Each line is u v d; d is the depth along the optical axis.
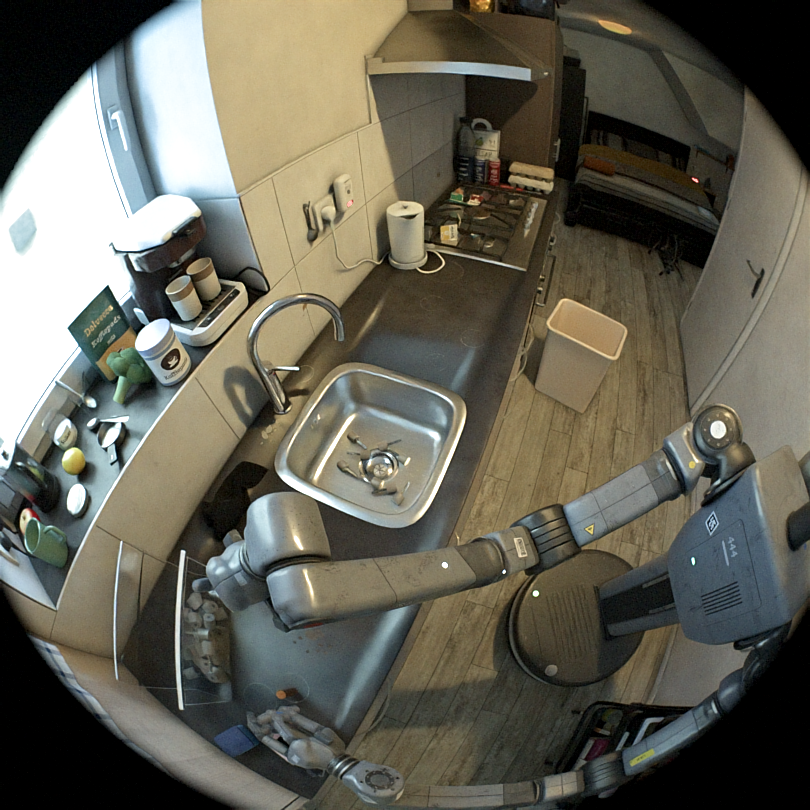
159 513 0.690
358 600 0.325
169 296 0.697
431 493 0.827
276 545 0.321
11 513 0.457
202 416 0.779
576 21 2.064
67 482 0.553
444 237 1.452
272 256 0.847
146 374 0.688
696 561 0.457
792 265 0.874
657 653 1.135
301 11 0.501
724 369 1.573
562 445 1.899
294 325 1.030
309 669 0.586
